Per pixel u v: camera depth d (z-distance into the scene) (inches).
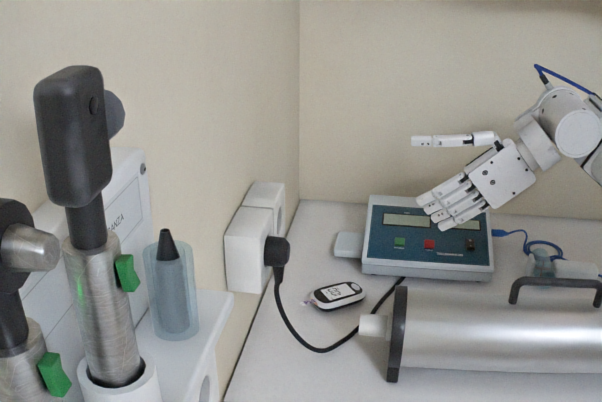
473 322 29.50
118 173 14.59
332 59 46.50
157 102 19.89
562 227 46.83
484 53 44.29
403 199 44.71
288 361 33.06
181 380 14.03
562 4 41.58
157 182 20.49
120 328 11.27
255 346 34.23
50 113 9.17
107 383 11.64
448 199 36.29
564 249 43.65
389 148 48.70
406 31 44.66
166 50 20.20
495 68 44.60
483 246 40.43
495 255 43.12
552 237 45.37
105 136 10.30
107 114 10.29
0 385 7.98
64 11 13.40
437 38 44.47
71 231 10.51
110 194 14.08
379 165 49.43
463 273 39.34
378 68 46.20
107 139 10.39
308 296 38.81
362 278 40.68
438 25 44.05
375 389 30.92
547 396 29.61
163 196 21.14
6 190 11.84
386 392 30.69
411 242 41.08
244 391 30.80
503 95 45.35
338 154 49.62
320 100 48.01
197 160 24.58
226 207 29.44
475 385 30.86
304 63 46.98
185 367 14.47
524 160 34.53
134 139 18.33
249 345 34.30
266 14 34.55
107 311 10.95
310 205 50.54
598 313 28.95
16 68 11.77
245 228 29.42
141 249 16.16
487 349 29.23
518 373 31.50
